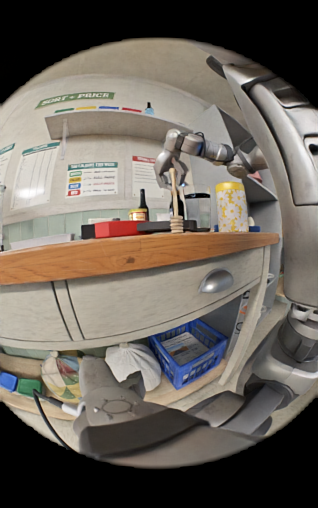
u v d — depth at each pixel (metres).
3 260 0.077
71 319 0.149
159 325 0.210
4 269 0.078
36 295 0.124
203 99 0.802
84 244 0.121
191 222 0.289
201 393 0.456
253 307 0.393
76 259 0.119
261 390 0.059
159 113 0.697
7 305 0.097
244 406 0.051
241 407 0.054
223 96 0.656
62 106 0.364
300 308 0.077
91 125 0.458
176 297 0.215
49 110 0.323
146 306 0.194
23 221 0.460
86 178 0.593
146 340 0.849
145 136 0.670
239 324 0.970
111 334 0.174
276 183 0.071
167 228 0.258
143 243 0.147
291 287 0.070
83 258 0.122
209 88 0.582
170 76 0.478
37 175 0.454
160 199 0.791
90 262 0.125
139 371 0.141
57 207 0.546
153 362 0.480
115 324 0.176
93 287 0.160
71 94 0.338
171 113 0.738
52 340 0.133
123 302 0.179
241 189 0.279
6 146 0.244
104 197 0.655
